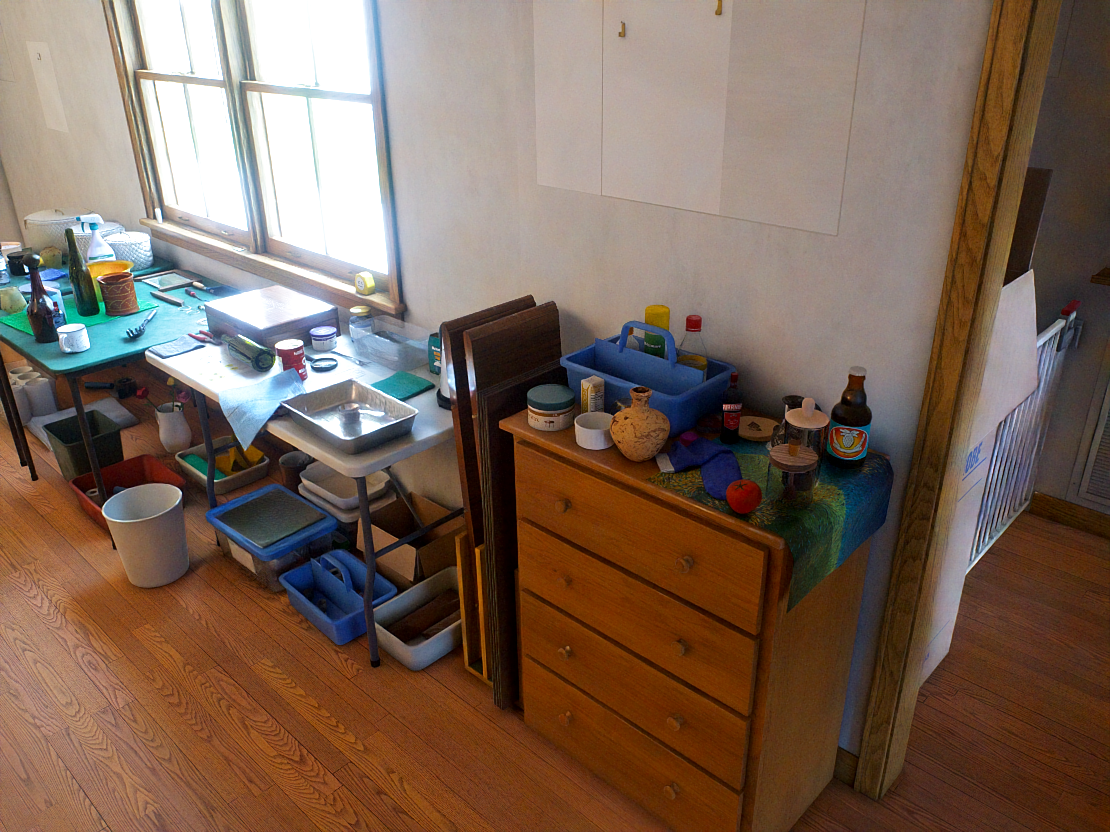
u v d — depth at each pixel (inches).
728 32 70.48
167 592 116.26
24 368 170.76
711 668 70.27
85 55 157.69
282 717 95.76
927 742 91.18
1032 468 125.93
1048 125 113.14
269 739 92.95
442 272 106.03
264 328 110.32
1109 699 96.24
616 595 75.60
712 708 71.70
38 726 95.13
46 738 93.57
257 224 134.69
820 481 67.78
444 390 97.25
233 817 84.17
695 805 77.25
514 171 92.15
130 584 117.98
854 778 85.71
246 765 89.85
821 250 70.91
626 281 86.28
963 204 61.59
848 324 71.34
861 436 68.04
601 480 72.29
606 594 76.50
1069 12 107.76
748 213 74.45
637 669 76.82
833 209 69.09
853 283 69.91
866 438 68.46
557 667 85.27
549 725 89.58
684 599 70.85
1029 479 126.72
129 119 152.23
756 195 73.39
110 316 130.95
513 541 87.92
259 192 132.73
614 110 80.71
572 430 76.43
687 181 77.67
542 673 87.42
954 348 65.45
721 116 73.31
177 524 116.26
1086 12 106.58
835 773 87.21
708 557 66.61
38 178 196.08
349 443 86.96
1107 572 116.98
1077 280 116.51
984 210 60.95
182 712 96.67
